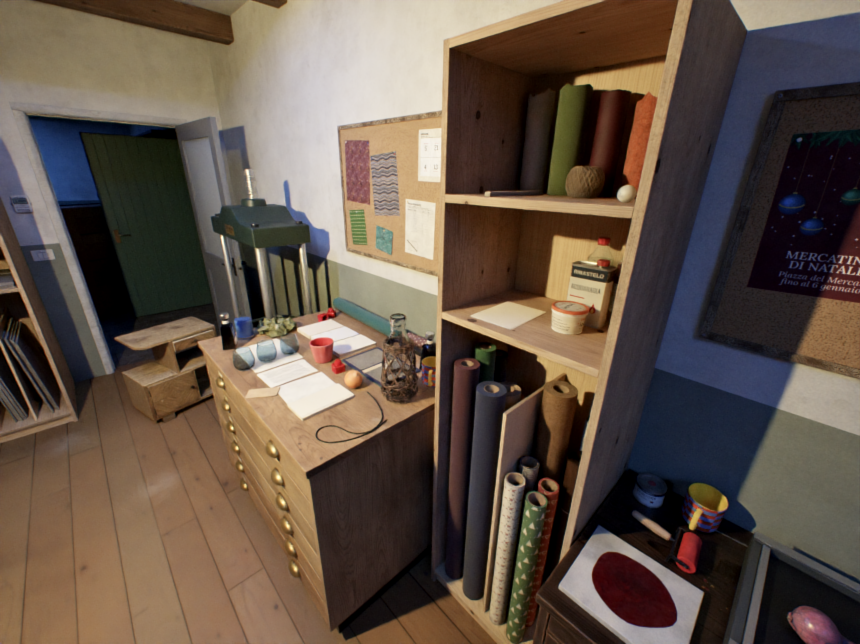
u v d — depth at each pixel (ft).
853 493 2.928
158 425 8.724
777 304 2.949
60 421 8.652
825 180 2.602
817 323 2.810
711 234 3.177
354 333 6.553
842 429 2.883
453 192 3.506
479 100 3.408
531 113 3.695
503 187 4.010
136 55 9.437
